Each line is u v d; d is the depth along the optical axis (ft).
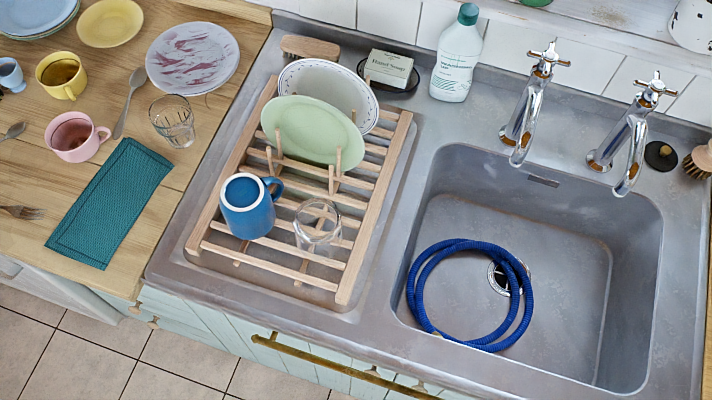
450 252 3.726
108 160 3.369
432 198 3.957
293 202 3.187
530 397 2.793
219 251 3.049
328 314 2.977
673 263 3.126
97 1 3.989
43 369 5.605
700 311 2.994
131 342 5.747
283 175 3.378
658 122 3.455
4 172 3.341
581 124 3.548
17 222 3.192
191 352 5.711
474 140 3.482
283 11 3.775
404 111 3.472
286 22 3.798
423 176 3.362
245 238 3.056
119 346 5.726
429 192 3.825
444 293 3.656
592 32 3.012
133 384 5.557
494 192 3.790
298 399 5.518
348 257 3.146
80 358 5.663
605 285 3.690
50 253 3.109
